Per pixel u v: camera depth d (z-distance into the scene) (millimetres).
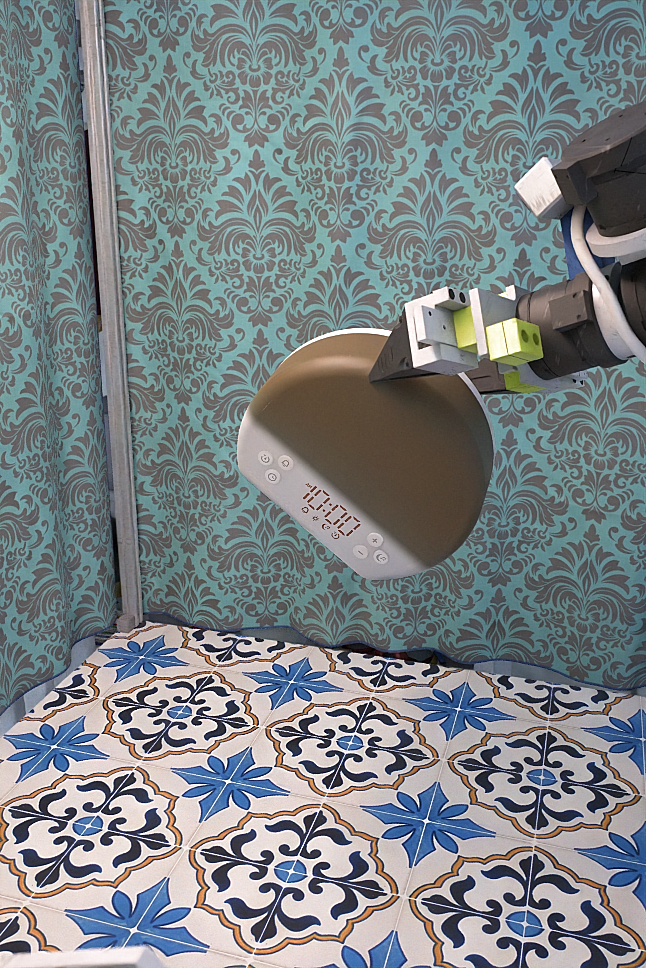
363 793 886
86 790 889
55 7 962
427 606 1136
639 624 1038
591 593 1045
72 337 1063
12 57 900
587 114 911
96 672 1100
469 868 790
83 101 2054
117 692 1058
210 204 1032
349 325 1033
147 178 1061
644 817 853
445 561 1108
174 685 1073
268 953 703
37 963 197
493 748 956
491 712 1020
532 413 1021
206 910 744
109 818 850
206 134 1010
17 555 1006
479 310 536
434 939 716
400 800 876
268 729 988
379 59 949
